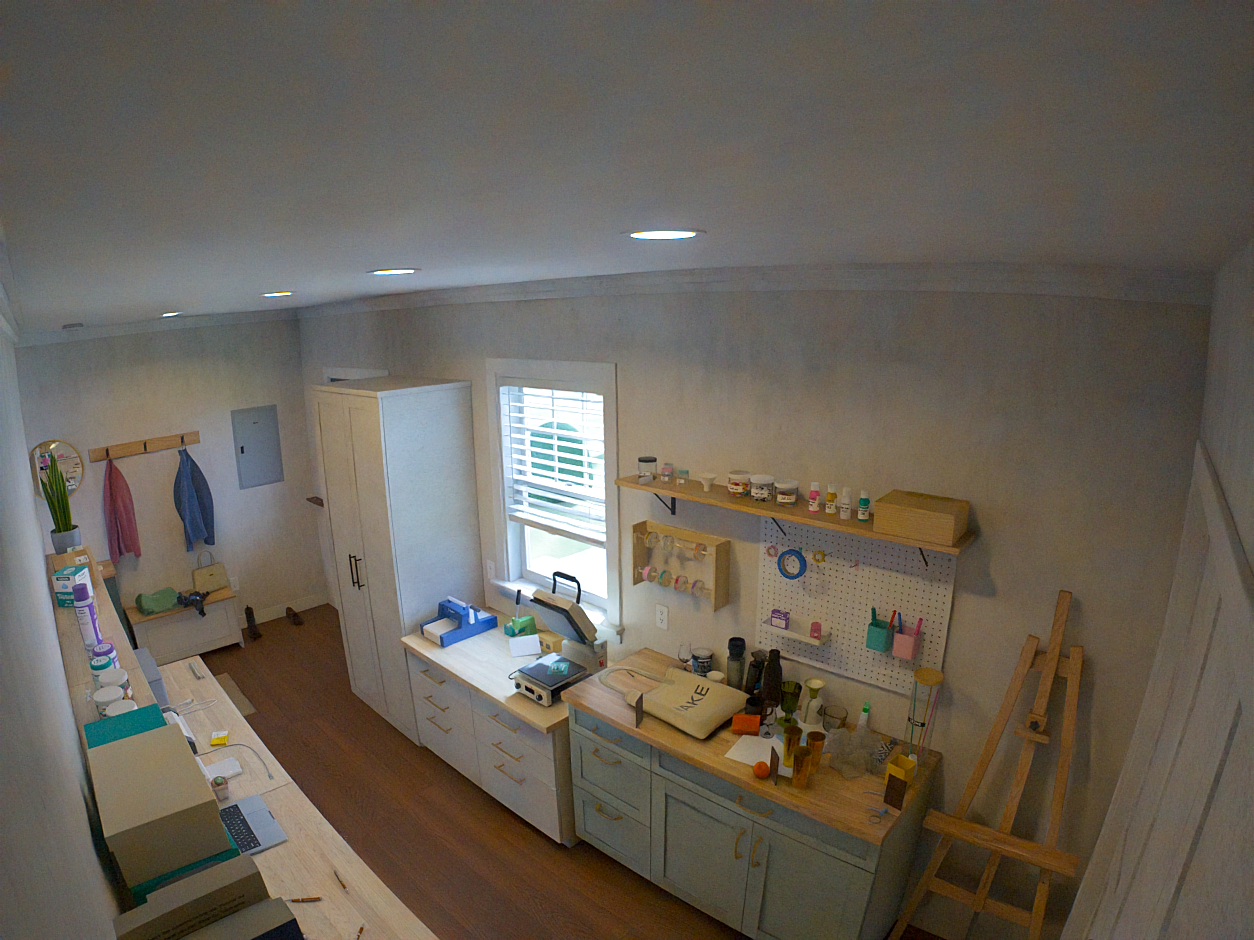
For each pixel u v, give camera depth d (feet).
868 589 7.680
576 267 7.795
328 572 18.861
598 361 10.109
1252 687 1.527
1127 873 4.020
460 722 11.027
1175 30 0.896
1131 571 5.669
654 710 8.427
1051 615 6.298
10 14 0.772
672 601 9.912
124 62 0.961
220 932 2.150
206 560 16.397
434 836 10.056
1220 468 3.376
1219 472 3.399
